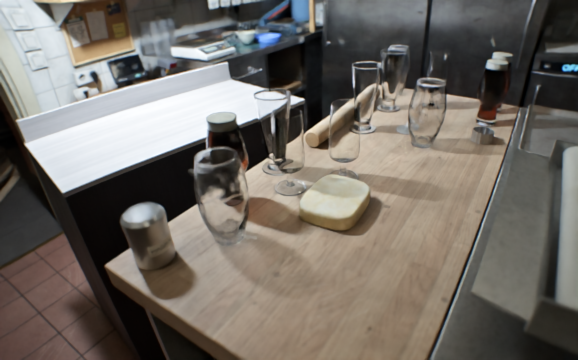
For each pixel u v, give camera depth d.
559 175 0.799
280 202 0.755
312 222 0.682
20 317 1.618
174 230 0.689
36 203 2.475
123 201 1.022
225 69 1.667
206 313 0.520
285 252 0.623
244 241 0.652
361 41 2.428
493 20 1.929
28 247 2.058
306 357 0.455
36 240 2.113
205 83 1.617
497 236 0.475
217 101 1.440
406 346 0.461
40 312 1.642
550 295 0.512
